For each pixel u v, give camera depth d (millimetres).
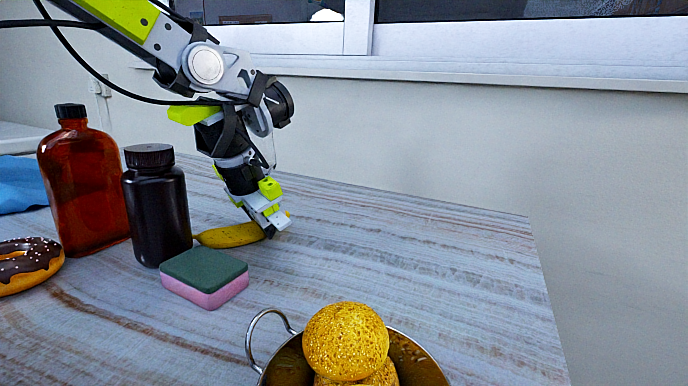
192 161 982
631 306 728
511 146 742
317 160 978
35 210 602
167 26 324
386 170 891
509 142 741
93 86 1273
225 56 1097
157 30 318
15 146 1189
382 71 790
